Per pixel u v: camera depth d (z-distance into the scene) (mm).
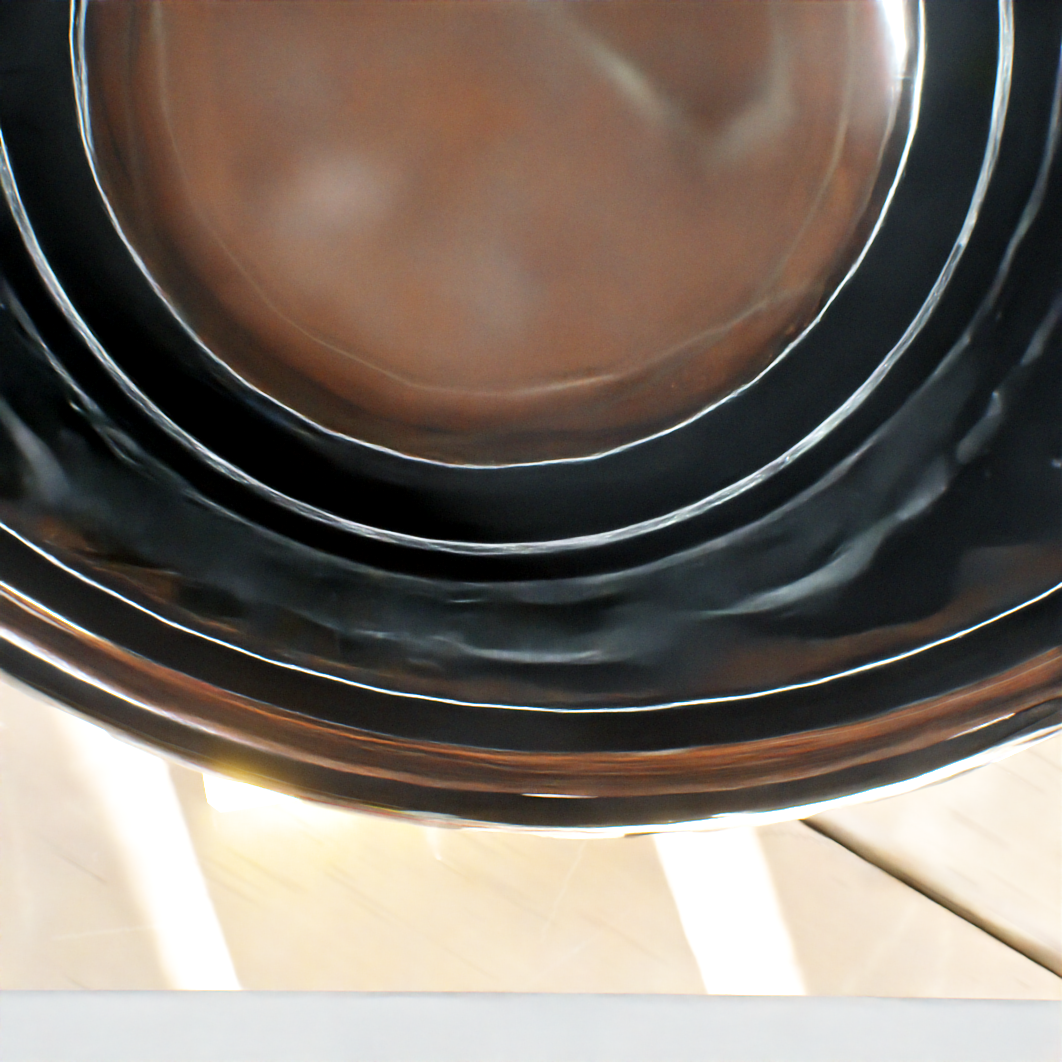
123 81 198
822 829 276
